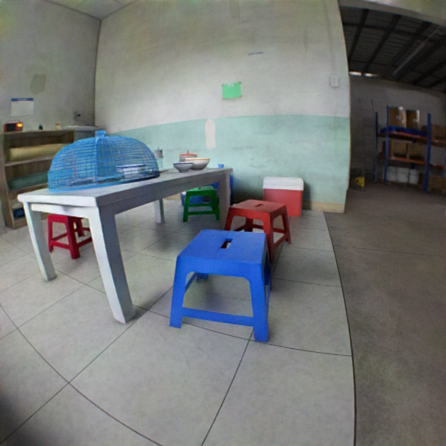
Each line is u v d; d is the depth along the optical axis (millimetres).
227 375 508
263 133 2152
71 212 649
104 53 2501
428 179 4405
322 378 468
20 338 512
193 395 445
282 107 2002
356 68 4688
